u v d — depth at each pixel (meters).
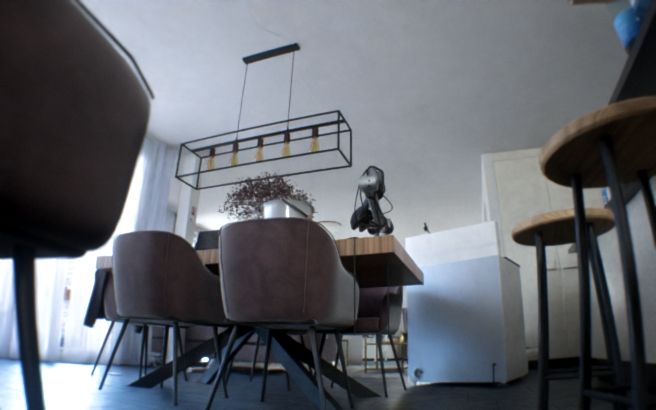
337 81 3.287
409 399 2.073
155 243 1.789
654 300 1.365
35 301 0.373
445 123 3.875
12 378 1.624
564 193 4.003
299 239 1.569
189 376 3.046
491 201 4.259
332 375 2.238
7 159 0.302
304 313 1.537
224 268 1.663
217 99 3.515
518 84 3.211
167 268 1.776
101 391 1.716
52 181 0.352
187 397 1.875
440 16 2.548
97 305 2.503
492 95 3.390
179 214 4.296
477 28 2.630
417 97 3.478
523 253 3.969
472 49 2.844
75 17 0.362
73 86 0.365
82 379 2.046
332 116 3.805
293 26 2.676
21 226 0.345
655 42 0.687
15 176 0.313
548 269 3.792
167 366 2.118
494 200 4.251
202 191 5.646
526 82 3.175
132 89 0.454
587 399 0.612
